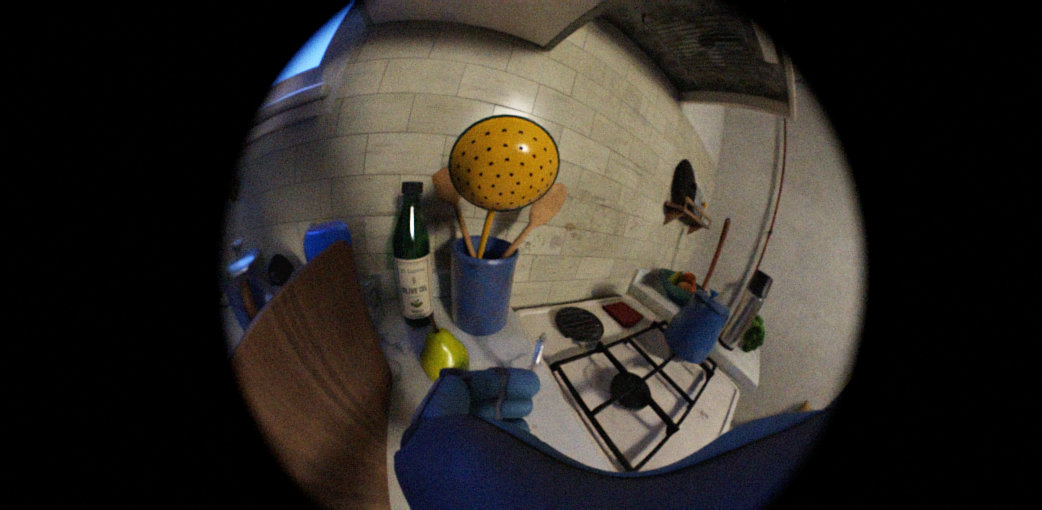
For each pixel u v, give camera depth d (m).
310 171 0.140
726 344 0.394
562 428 0.197
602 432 0.213
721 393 0.293
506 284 0.295
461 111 0.243
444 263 0.367
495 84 0.238
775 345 0.444
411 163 0.250
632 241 0.608
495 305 0.296
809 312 0.278
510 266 0.285
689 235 0.830
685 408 0.267
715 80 0.223
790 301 0.396
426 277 0.265
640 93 0.348
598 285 0.630
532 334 0.414
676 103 0.410
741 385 0.297
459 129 0.260
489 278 0.267
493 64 0.212
